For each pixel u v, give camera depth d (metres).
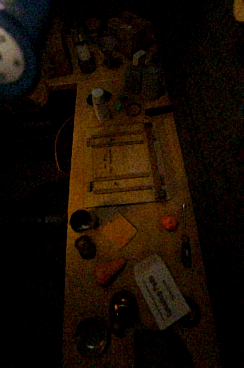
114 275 0.467
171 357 0.334
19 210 0.958
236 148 0.298
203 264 0.467
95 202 0.527
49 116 0.985
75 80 0.756
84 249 0.483
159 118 0.657
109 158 0.580
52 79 0.766
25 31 0.184
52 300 1.239
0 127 1.034
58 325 1.180
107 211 0.533
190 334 0.410
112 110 0.681
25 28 0.183
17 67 0.184
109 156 0.583
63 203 1.226
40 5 0.181
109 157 0.582
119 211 0.532
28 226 0.994
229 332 0.349
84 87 0.737
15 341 1.151
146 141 0.600
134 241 0.498
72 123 0.862
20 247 1.386
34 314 1.209
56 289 1.265
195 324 0.403
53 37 0.224
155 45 0.830
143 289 0.359
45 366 1.095
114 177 0.544
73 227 0.439
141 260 0.475
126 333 0.416
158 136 0.627
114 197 0.530
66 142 0.871
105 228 0.510
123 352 0.402
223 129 0.333
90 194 0.537
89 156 0.587
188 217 0.516
